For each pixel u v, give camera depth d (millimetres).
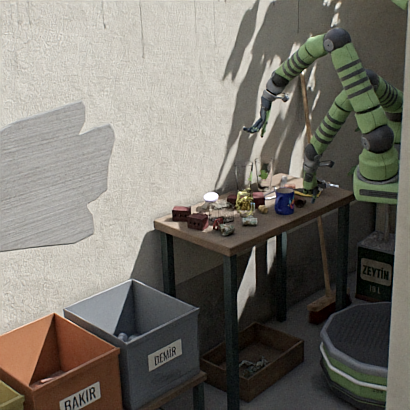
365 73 2840
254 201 3376
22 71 2705
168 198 3363
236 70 3491
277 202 3259
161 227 3266
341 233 3600
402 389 2356
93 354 2854
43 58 2754
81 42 2855
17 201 2809
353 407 3329
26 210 2846
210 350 3592
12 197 2790
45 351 3003
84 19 2842
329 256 4391
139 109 3131
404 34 4436
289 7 3656
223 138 3530
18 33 2660
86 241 3087
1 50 2628
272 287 4063
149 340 2836
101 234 3135
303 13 3740
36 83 2757
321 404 3358
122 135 3097
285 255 3945
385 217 4148
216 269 3703
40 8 2700
